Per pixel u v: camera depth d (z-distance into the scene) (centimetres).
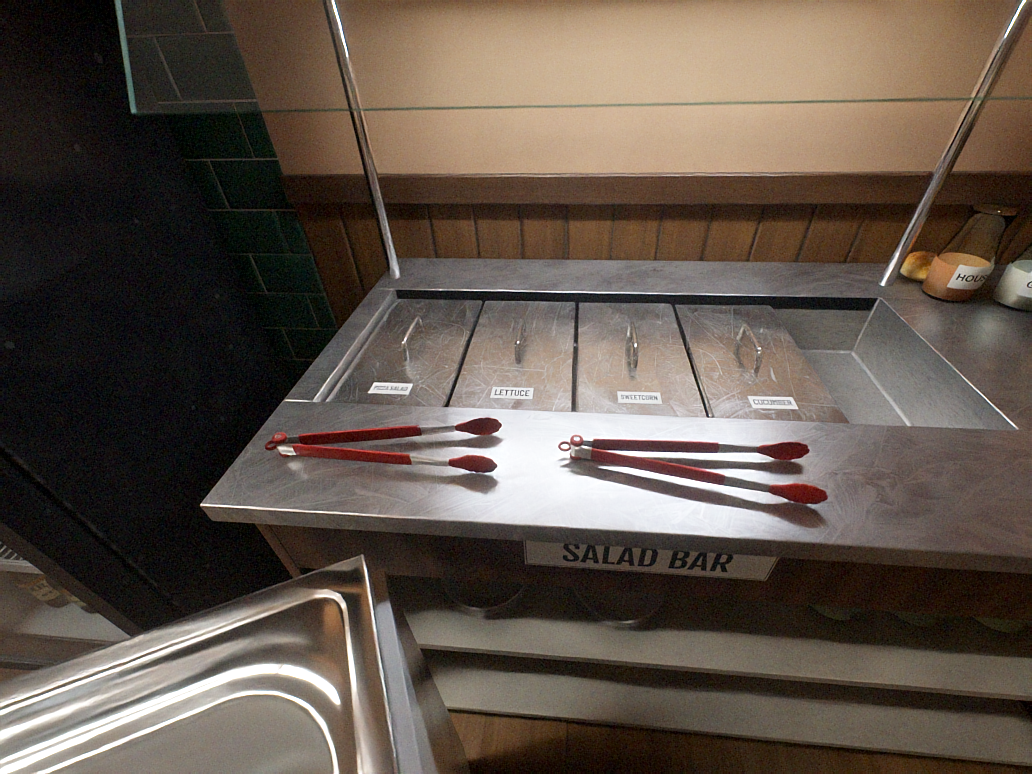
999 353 68.2
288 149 90.4
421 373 70.6
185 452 92.5
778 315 86.4
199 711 37.7
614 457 51.5
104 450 76.4
